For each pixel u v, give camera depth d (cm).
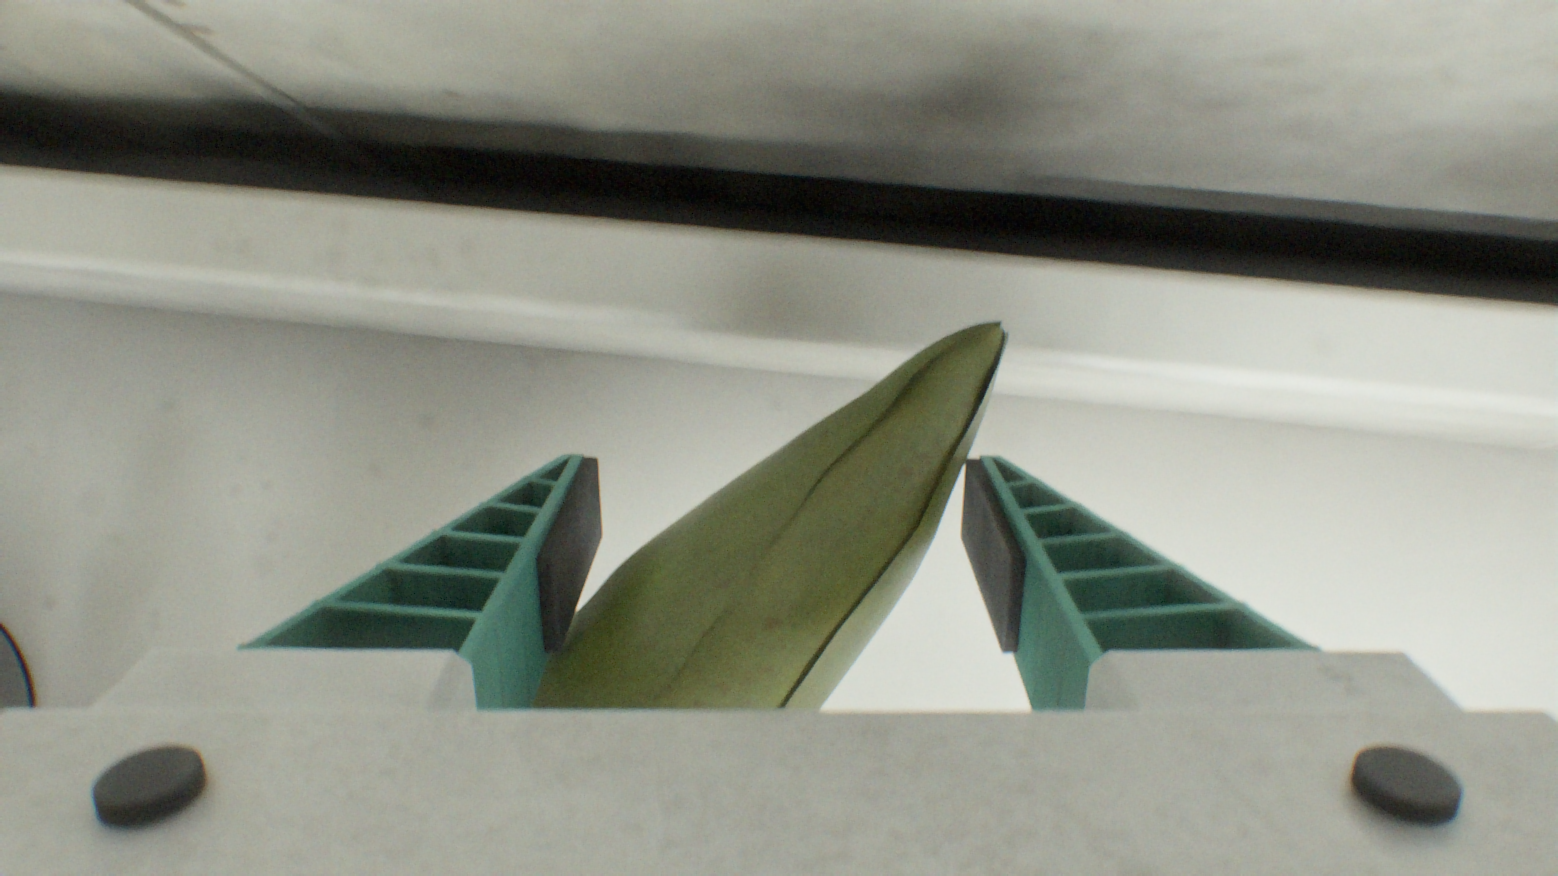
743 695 12.7
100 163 27.0
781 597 12.9
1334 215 19.8
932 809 6.5
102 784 6.4
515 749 7.0
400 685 8.7
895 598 13.8
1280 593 22.1
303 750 7.0
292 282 17.9
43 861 6.0
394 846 6.1
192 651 9.1
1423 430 20.3
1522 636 21.6
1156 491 22.4
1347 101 14.5
